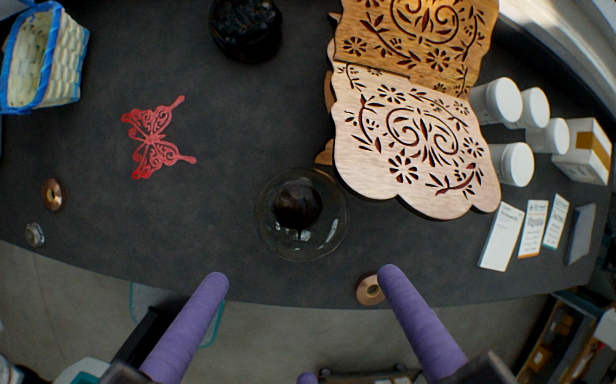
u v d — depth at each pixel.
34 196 0.361
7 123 0.326
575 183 0.429
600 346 0.419
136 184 0.373
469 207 0.222
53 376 1.499
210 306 0.121
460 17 0.218
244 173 0.381
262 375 1.515
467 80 0.273
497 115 0.311
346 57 0.272
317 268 0.414
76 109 0.341
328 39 0.350
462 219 0.416
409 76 0.283
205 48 0.342
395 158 0.237
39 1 0.270
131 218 0.382
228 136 0.370
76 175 0.362
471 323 1.566
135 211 0.381
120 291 1.353
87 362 0.496
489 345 1.652
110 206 0.376
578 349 1.011
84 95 0.338
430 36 0.242
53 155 0.351
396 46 0.257
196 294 0.126
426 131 0.254
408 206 0.217
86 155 0.358
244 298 0.417
